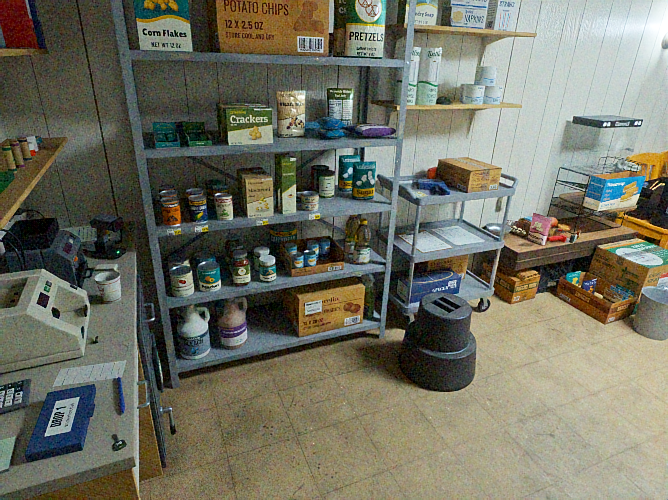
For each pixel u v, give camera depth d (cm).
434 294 232.1
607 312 279.8
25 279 127.2
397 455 184.3
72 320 132.0
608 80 312.6
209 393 213.9
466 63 260.8
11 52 125.4
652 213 341.4
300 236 262.5
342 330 246.5
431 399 215.3
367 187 227.9
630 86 324.0
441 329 213.7
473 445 190.4
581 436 197.1
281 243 237.2
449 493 168.9
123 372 115.9
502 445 191.0
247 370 230.3
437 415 205.8
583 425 203.2
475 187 247.9
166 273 222.5
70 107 190.7
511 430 198.9
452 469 178.9
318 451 184.7
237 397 212.0
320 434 193.1
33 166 143.7
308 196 207.4
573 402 216.8
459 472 177.7
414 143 268.5
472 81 267.5
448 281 271.2
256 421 198.6
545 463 183.1
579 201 317.7
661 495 171.3
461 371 218.2
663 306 258.6
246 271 209.7
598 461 185.0
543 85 290.8
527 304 303.5
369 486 170.5
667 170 371.0
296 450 184.8
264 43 173.2
